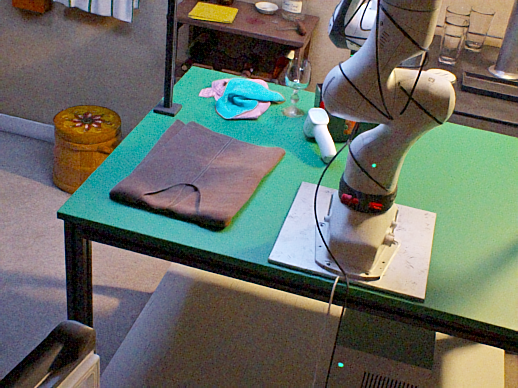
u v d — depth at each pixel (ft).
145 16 10.296
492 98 7.920
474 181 6.257
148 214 5.328
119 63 10.769
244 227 5.332
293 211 5.517
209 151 6.067
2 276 9.039
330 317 7.966
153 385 6.911
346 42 5.580
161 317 7.668
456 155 6.601
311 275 4.969
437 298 4.922
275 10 9.529
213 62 10.396
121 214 5.290
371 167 4.863
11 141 11.628
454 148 6.707
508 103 7.861
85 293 5.649
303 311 7.995
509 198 6.093
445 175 6.284
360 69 4.552
